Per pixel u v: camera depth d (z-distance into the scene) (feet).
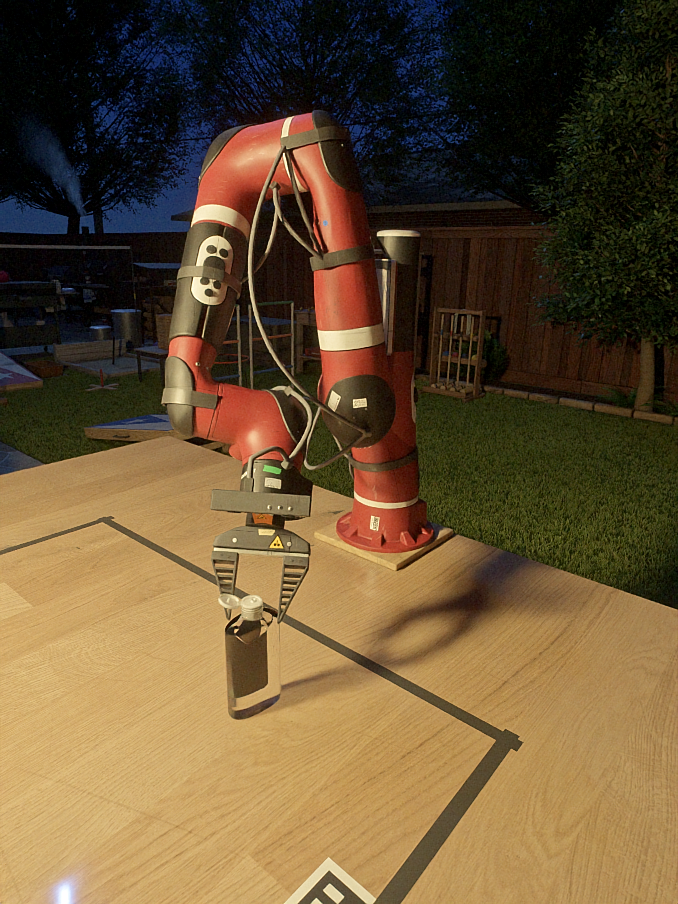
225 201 2.910
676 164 15.934
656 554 10.053
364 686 2.764
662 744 2.468
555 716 2.607
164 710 2.592
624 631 3.221
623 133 16.440
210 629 3.160
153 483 5.148
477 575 3.761
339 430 3.246
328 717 2.573
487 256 24.045
